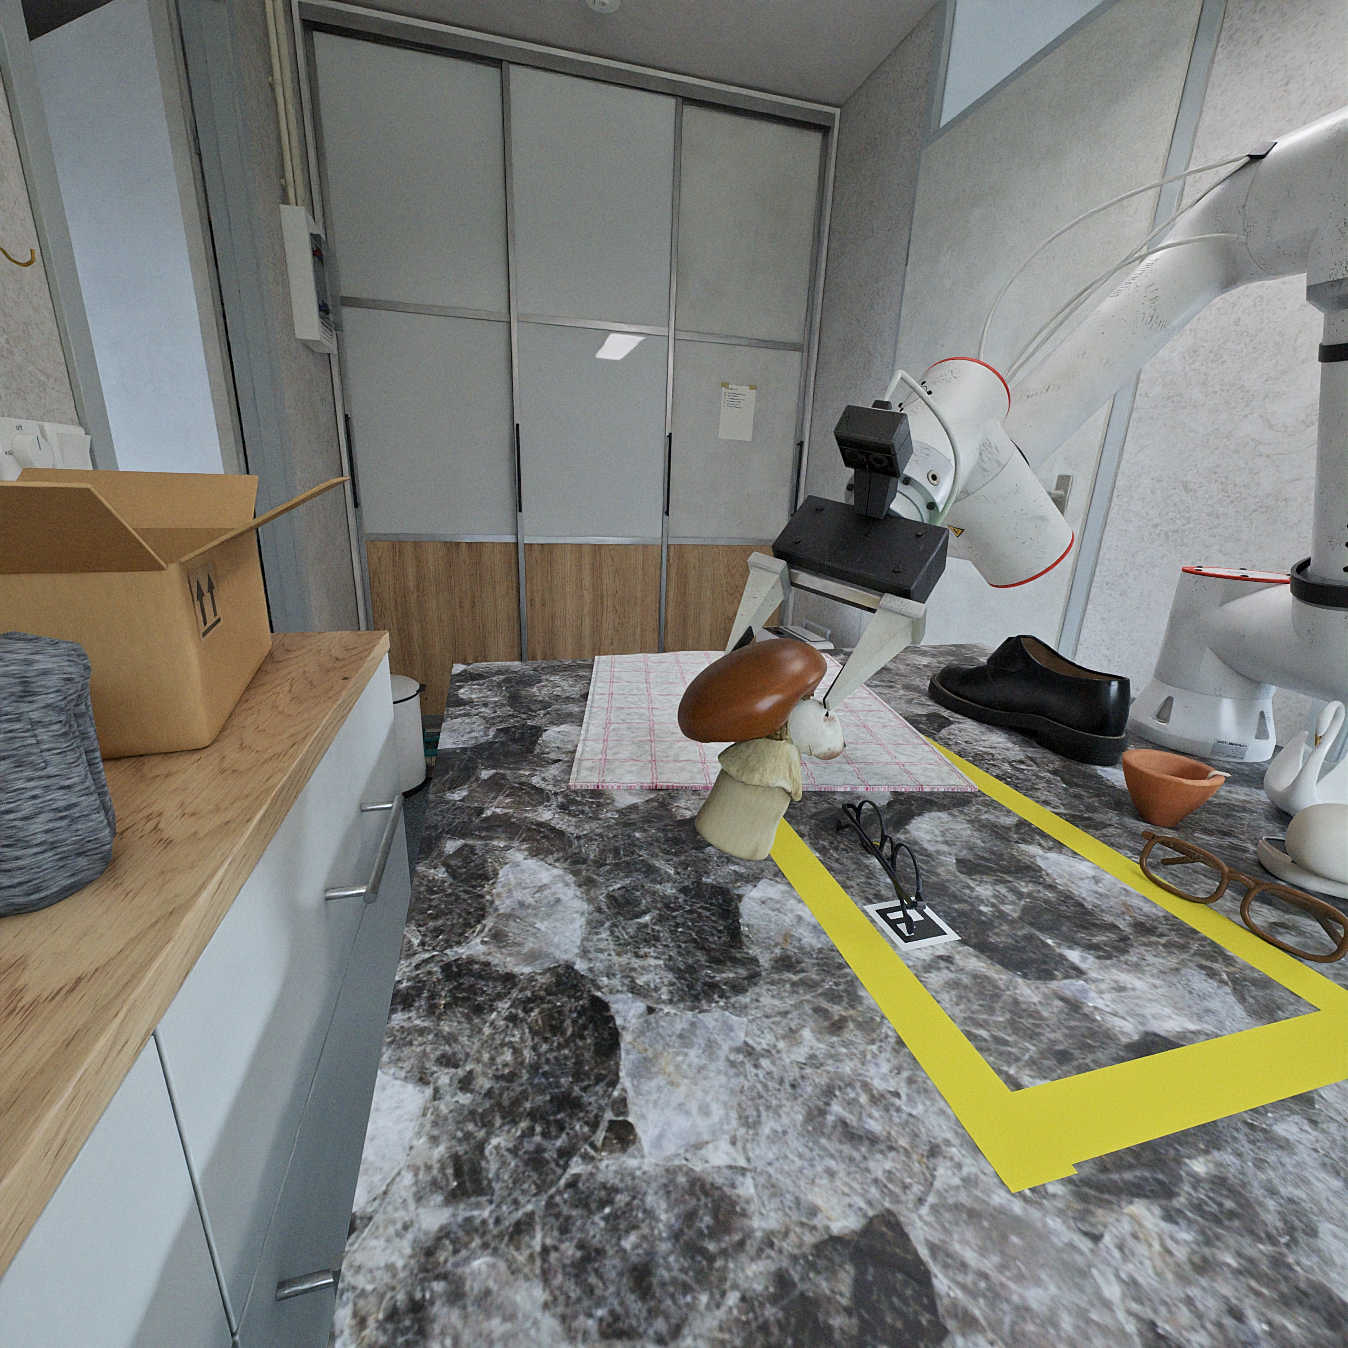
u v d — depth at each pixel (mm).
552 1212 259
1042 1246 253
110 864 317
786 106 2289
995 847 538
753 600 469
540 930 419
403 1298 230
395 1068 318
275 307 1639
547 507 2497
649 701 849
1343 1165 289
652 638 2769
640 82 2154
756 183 2381
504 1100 304
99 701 414
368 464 2320
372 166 2072
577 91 2129
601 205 2244
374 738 700
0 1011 231
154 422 1684
